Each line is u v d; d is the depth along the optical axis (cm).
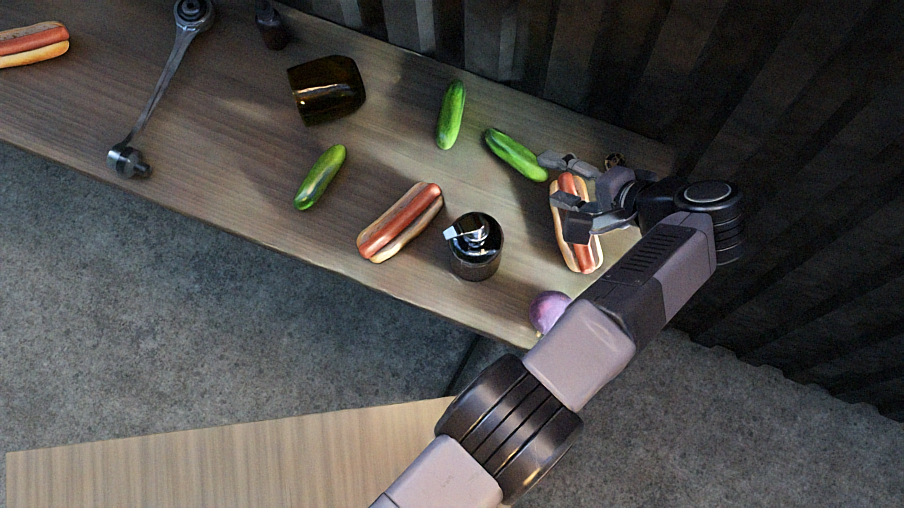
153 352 204.0
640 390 199.8
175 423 199.8
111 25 119.2
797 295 146.5
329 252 110.5
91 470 102.6
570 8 93.8
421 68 116.7
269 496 101.5
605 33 97.7
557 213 108.1
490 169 112.9
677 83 99.3
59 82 117.1
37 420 200.5
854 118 92.1
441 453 59.6
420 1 106.0
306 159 113.7
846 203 113.9
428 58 117.1
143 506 101.4
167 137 114.9
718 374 200.4
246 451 102.8
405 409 103.7
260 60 117.4
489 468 59.0
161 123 115.4
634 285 66.0
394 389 200.8
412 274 109.6
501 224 111.0
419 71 116.6
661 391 199.7
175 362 203.3
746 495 193.6
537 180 110.4
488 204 111.8
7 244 211.3
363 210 111.8
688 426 197.6
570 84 109.4
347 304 206.1
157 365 203.2
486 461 59.1
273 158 113.9
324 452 102.6
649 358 201.6
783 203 117.0
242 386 201.6
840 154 99.8
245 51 117.8
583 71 105.1
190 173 113.5
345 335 204.2
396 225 107.5
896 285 127.0
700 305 178.9
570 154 89.0
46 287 208.4
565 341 62.3
